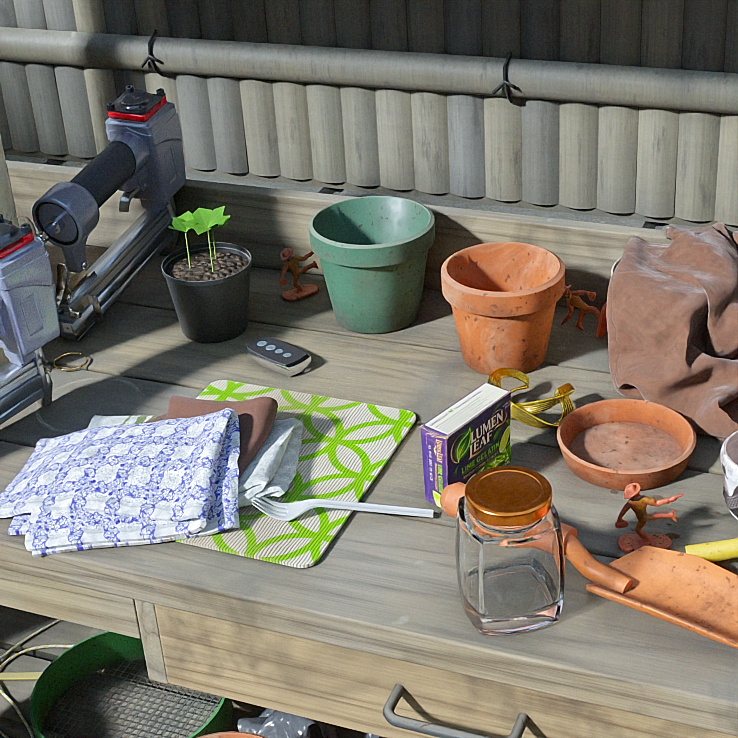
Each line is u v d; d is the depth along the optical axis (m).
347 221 1.459
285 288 1.524
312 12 1.638
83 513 1.151
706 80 1.492
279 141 1.748
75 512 1.153
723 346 1.258
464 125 1.636
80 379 1.381
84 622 1.219
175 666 1.194
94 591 1.194
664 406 1.231
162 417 1.268
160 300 1.517
